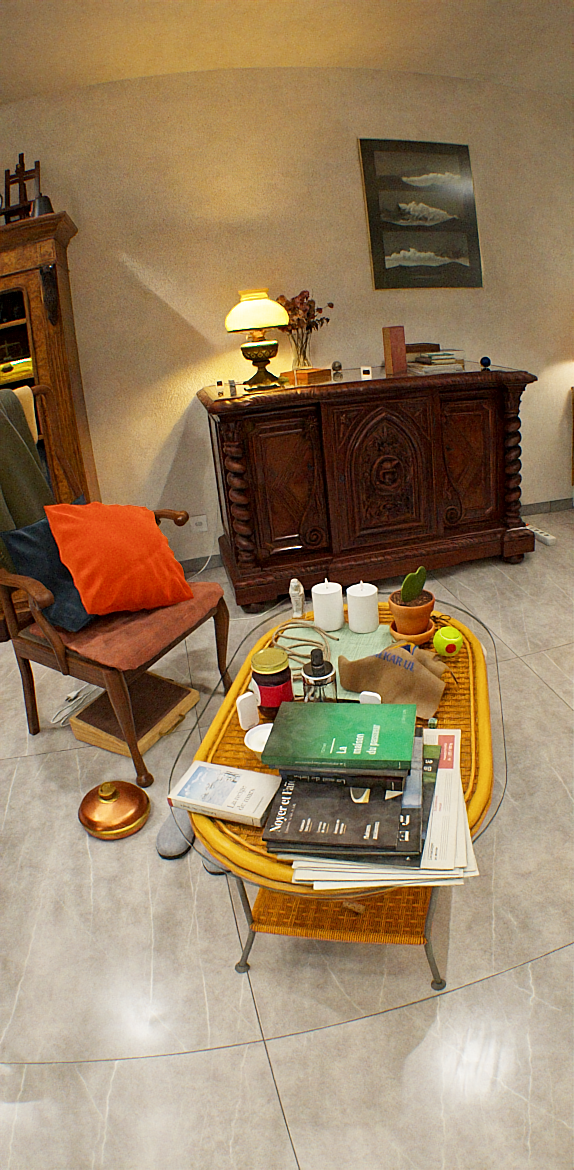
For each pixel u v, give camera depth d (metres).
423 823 0.972
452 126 2.814
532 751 1.872
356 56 2.415
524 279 3.247
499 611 2.728
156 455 3.196
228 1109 0.935
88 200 2.615
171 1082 0.994
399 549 2.981
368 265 3.055
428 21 1.956
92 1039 1.084
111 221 2.688
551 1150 0.753
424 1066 0.997
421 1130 0.857
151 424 3.131
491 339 3.347
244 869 0.985
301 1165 0.808
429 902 1.122
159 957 1.309
